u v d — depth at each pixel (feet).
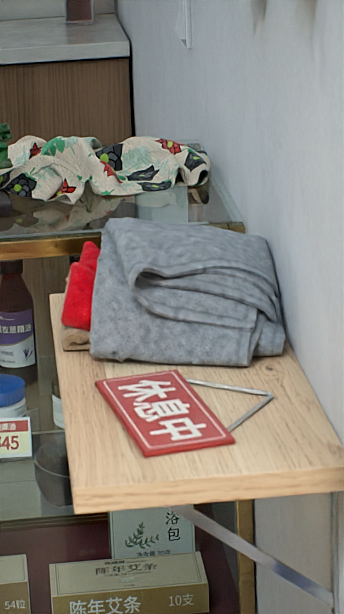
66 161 7.237
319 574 5.448
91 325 5.634
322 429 5.006
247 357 5.504
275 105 5.723
